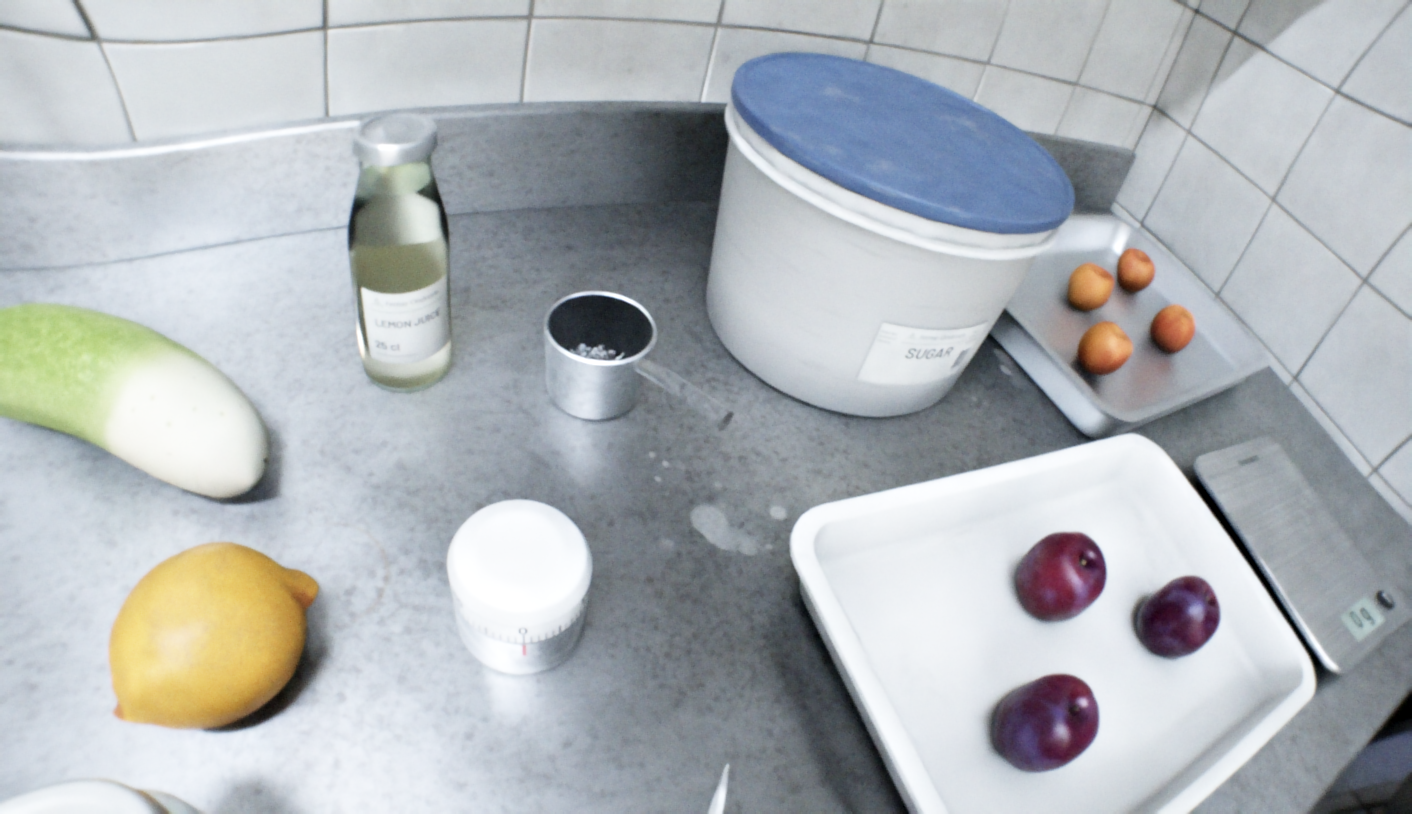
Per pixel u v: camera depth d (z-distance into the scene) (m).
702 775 0.306
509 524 0.306
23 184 0.376
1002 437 0.518
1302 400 0.717
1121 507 0.489
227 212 0.462
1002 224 0.381
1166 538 0.472
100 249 0.424
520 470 0.404
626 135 0.578
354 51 0.448
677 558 0.388
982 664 0.374
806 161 0.383
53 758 0.229
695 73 0.584
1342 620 0.435
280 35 0.413
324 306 0.458
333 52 0.440
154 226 0.436
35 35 0.348
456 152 0.524
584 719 0.313
